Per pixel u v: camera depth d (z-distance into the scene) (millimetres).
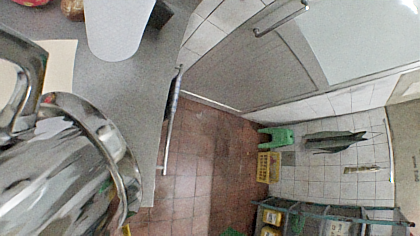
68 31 180
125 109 252
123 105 251
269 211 1392
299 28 439
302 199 1380
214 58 696
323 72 668
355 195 915
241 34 524
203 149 1272
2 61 86
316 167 1383
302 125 1683
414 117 596
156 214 868
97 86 220
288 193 1555
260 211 1410
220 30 511
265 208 1479
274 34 509
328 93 873
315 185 1319
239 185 1468
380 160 815
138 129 262
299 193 1440
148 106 285
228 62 737
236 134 1587
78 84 195
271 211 1377
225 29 504
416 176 480
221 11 423
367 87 683
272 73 787
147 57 301
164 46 335
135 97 270
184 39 570
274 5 366
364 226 550
